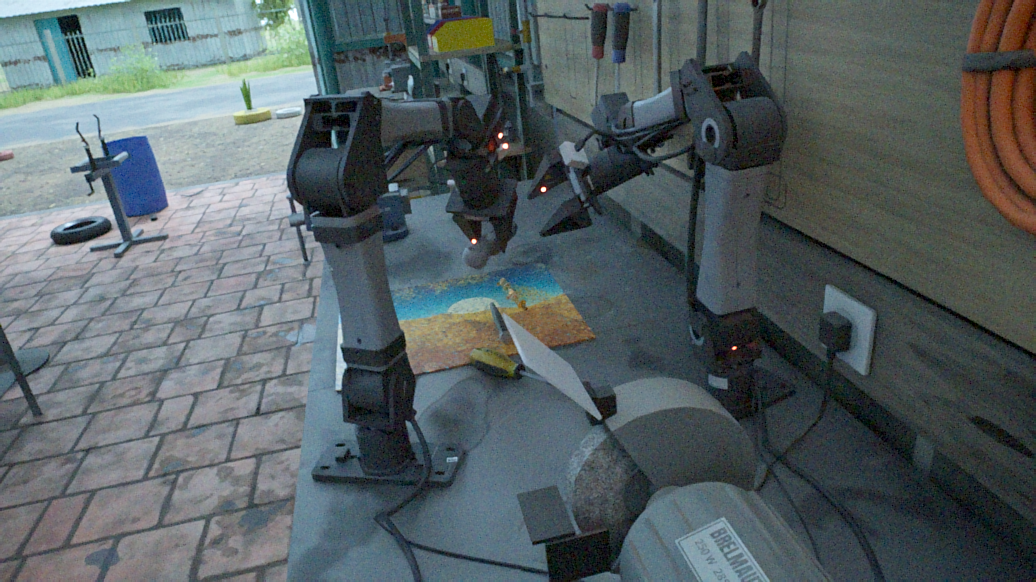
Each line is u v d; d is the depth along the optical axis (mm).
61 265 4564
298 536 772
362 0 6064
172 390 2830
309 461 900
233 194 5883
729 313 859
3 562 1979
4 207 6459
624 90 1342
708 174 789
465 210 1055
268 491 2167
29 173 8032
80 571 1915
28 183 7451
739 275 831
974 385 627
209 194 5980
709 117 739
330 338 1228
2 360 3117
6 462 2459
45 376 3066
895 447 995
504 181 1073
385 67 6302
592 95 1544
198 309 3603
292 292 3684
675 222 1248
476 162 975
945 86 583
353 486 844
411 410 846
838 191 754
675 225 1251
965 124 510
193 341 3249
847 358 799
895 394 740
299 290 3700
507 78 3625
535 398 983
